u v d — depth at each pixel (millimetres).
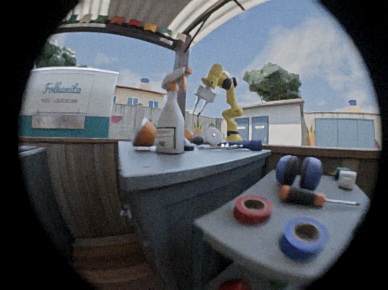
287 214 125
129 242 678
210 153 310
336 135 3129
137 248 635
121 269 342
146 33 1201
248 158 268
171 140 259
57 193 368
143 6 675
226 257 313
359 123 1759
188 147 349
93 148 667
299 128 3400
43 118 850
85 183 594
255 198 166
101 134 2133
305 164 174
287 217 117
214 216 151
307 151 321
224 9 856
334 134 3234
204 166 170
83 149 605
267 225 114
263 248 76
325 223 66
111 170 769
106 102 2160
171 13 925
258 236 97
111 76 2138
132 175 104
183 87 264
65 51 2142
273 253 64
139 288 232
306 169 166
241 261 73
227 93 1139
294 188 154
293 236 64
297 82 6518
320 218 81
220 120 9732
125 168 120
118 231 725
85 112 1773
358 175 119
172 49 1686
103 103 2106
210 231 117
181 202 174
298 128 3433
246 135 5294
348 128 2449
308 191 132
